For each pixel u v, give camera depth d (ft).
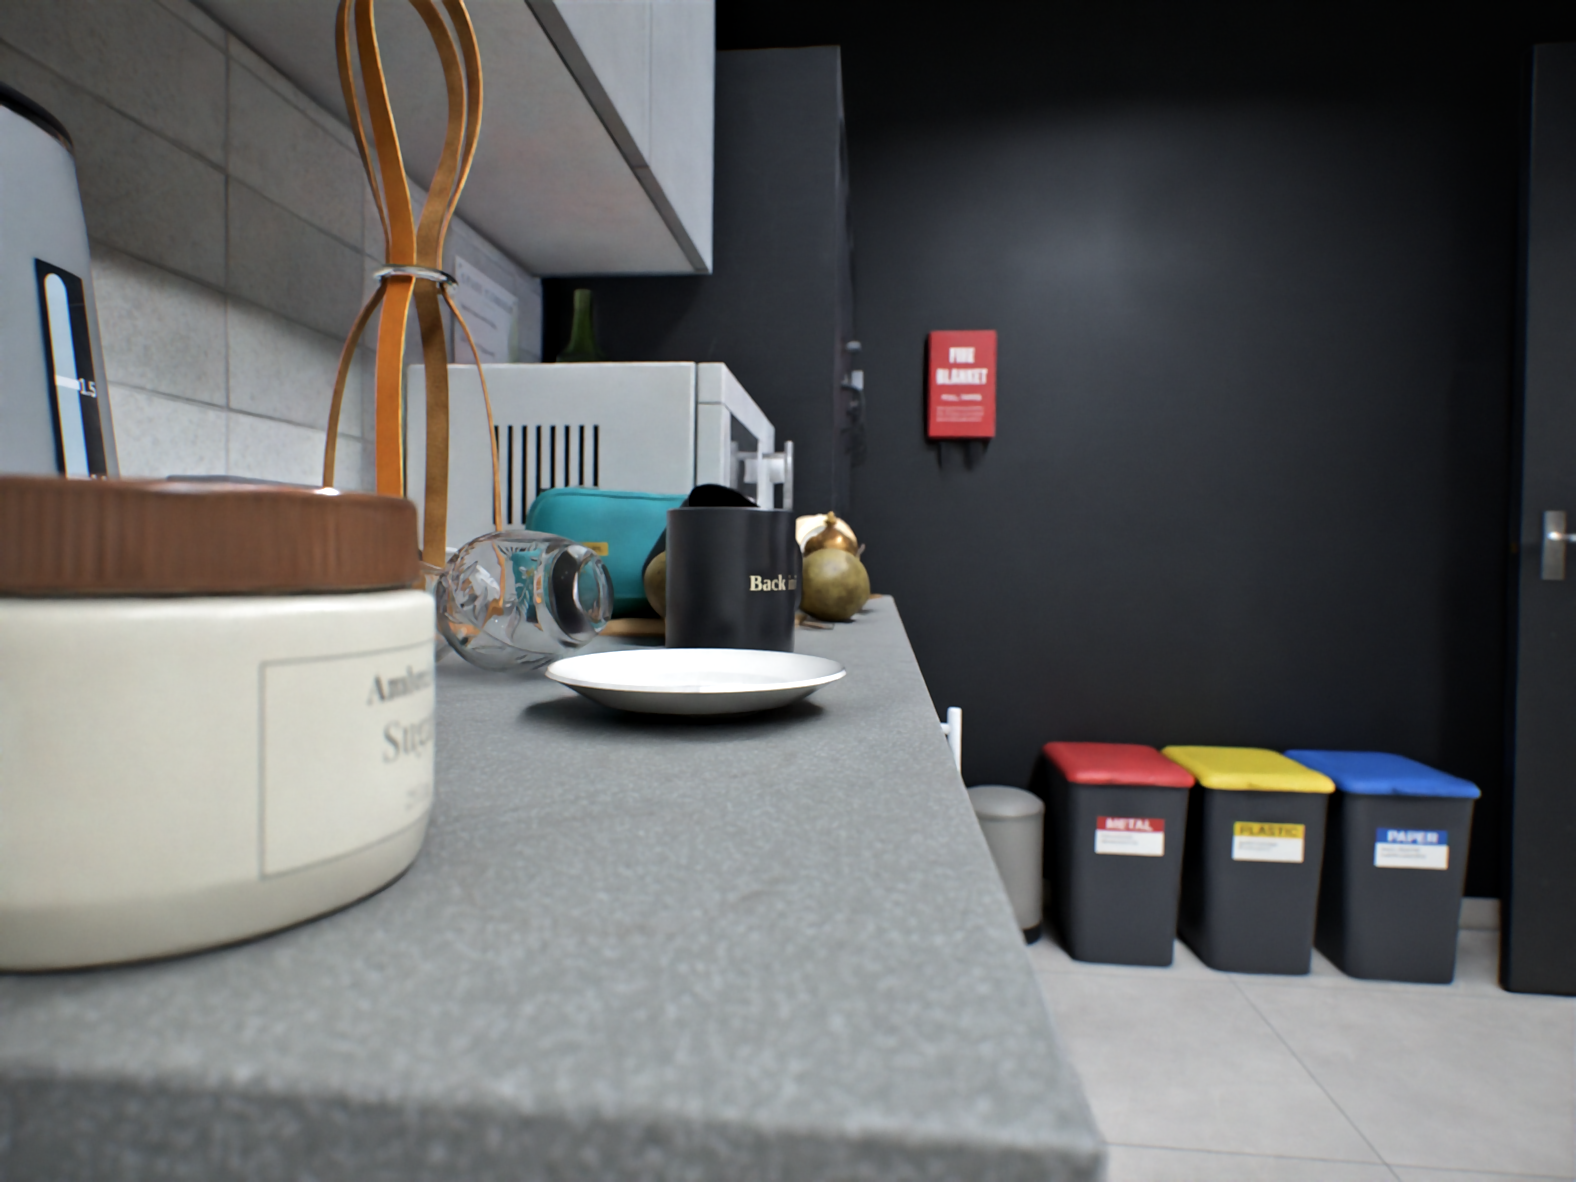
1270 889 6.620
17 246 0.936
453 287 1.947
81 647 0.423
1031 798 7.299
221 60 2.470
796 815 0.715
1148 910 6.734
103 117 2.098
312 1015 0.399
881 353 7.993
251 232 2.597
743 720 1.122
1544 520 6.320
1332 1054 5.599
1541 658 6.349
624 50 3.035
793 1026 0.395
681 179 3.929
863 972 0.447
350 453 3.100
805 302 4.844
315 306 2.897
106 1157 0.357
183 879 0.442
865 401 8.014
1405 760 7.143
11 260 0.928
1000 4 7.841
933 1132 0.326
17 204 0.940
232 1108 0.351
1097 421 7.814
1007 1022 0.401
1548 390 6.317
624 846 0.635
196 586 0.451
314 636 0.483
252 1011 0.402
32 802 0.420
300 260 2.819
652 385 3.067
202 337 2.414
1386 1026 5.945
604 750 0.942
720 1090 0.347
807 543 3.330
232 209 2.520
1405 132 7.525
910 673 1.591
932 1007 0.413
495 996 0.419
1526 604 6.357
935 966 0.455
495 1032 0.387
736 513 1.716
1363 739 7.635
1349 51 7.559
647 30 3.325
